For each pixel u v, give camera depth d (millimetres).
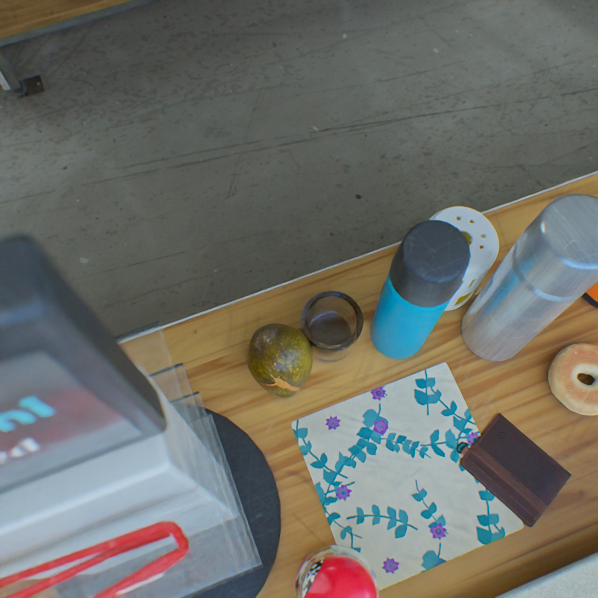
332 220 1714
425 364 794
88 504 316
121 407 251
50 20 1672
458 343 803
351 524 729
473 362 795
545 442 762
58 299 170
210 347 800
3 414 209
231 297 1638
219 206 1727
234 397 779
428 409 774
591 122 1823
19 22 1656
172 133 1806
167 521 364
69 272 1660
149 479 317
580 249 545
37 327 164
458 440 762
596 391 755
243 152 1785
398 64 1890
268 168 1768
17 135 1801
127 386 237
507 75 1878
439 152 1788
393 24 1941
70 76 1871
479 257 712
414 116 1828
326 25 1939
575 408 754
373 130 1811
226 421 757
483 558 718
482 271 716
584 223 552
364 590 565
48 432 243
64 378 200
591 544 724
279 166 1770
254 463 739
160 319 1617
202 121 1820
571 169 1771
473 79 1873
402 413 772
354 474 748
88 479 309
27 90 1849
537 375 790
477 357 797
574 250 545
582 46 1915
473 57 1900
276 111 1832
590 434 765
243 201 1733
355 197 1738
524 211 867
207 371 790
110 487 308
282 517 732
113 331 1606
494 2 1971
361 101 1845
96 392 225
